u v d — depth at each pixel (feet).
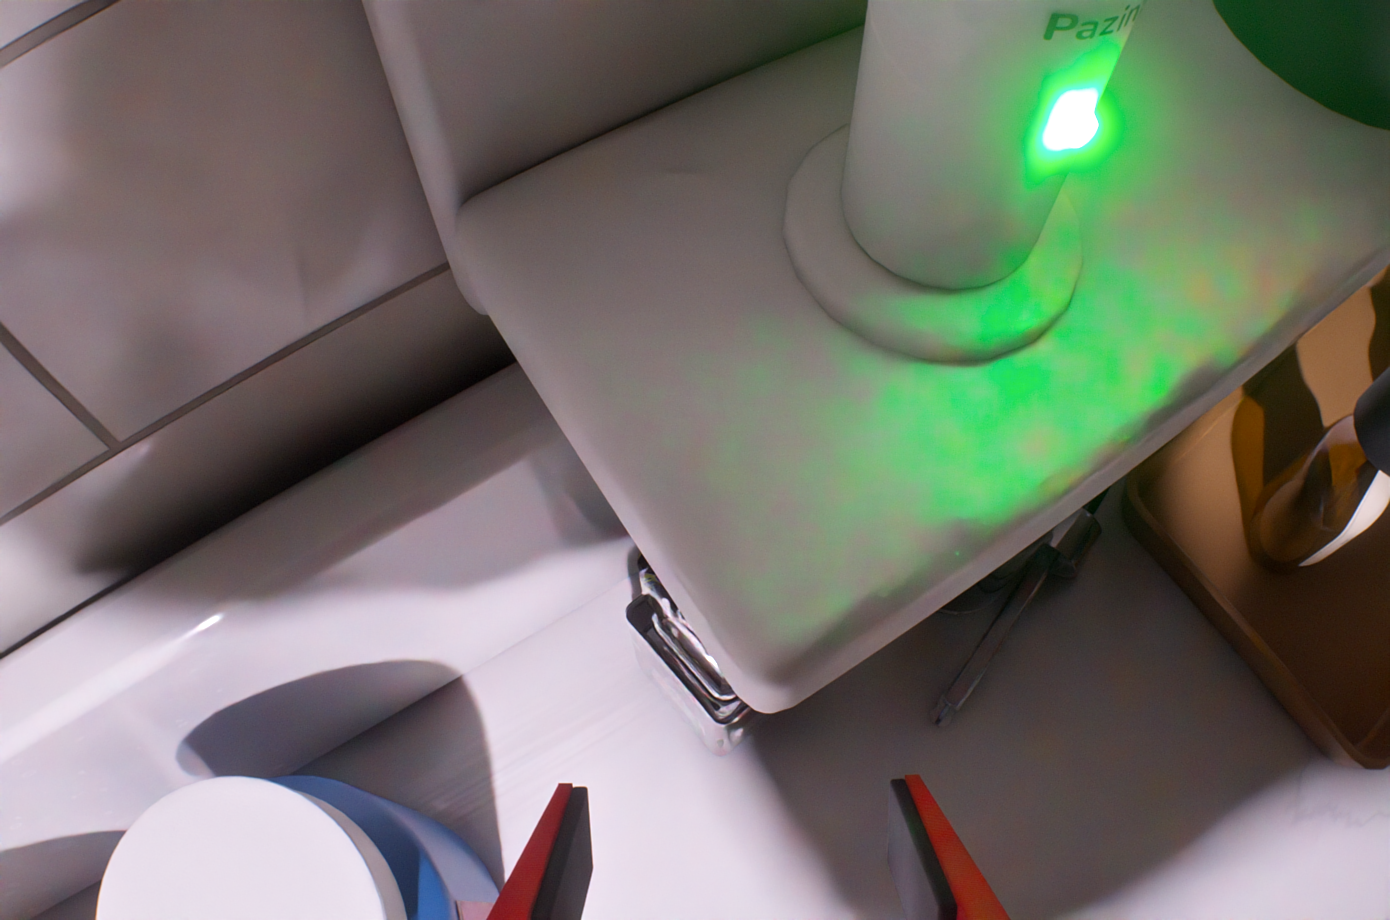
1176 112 0.481
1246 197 0.455
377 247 0.510
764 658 0.353
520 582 0.765
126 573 0.588
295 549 0.573
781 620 0.356
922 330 0.398
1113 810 0.814
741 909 0.779
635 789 0.825
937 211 0.361
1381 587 0.894
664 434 0.390
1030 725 0.851
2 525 0.481
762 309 0.417
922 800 0.380
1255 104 0.488
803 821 0.814
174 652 0.547
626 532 0.809
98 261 0.400
